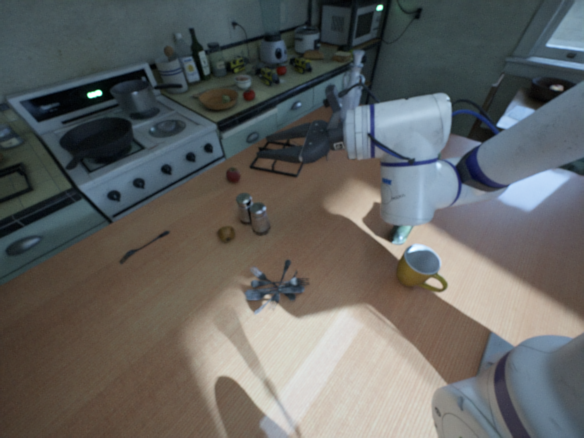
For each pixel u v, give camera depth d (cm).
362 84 39.4
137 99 110.5
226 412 47.3
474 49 182.7
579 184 90.6
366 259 70.1
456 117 216.8
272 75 137.1
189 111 120.6
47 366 53.1
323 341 55.6
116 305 62.0
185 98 131.9
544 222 78.5
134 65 120.5
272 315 59.7
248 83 135.9
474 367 51.7
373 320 58.6
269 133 145.9
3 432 45.8
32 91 99.3
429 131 37.8
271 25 152.7
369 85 244.8
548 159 31.2
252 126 132.5
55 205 79.6
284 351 54.3
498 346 53.4
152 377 51.4
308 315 59.6
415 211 42.7
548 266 67.7
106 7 108.5
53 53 103.5
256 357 53.6
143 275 67.7
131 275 67.8
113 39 115.6
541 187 89.8
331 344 55.2
